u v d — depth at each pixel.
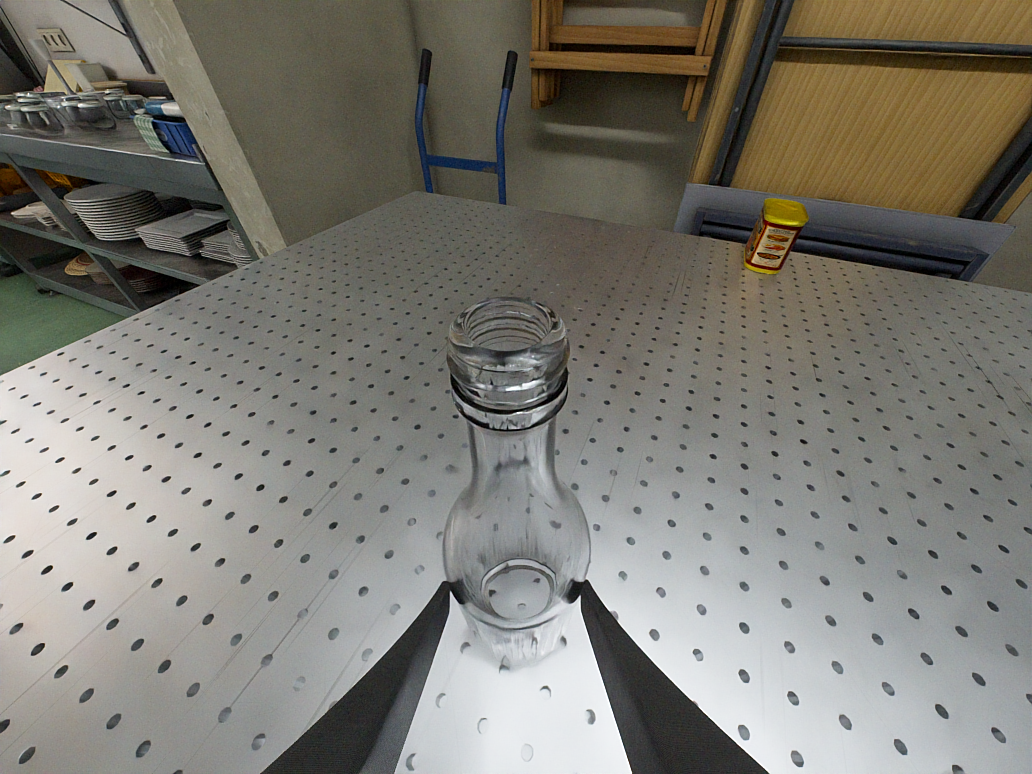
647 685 0.087
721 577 0.236
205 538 0.248
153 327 0.429
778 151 0.845
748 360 0.402
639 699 0.083
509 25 1.053
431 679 0.196
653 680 0.089
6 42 1.895
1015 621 0.219
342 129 1.025
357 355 0.396
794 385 0.373
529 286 0.515
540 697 0.191
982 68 0.664
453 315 0.457
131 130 1.202
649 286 0.521
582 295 0.499
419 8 1.109
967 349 0.424
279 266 0.549
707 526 0.261
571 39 0.909
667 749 0.069
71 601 0.218
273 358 0.390
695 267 0.569
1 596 0.219
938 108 0.713
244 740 0.176
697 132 1.047
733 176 0.906
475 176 1.390
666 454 0.307
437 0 1.078
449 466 0.298
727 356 0.406
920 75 0.698
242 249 1.216
